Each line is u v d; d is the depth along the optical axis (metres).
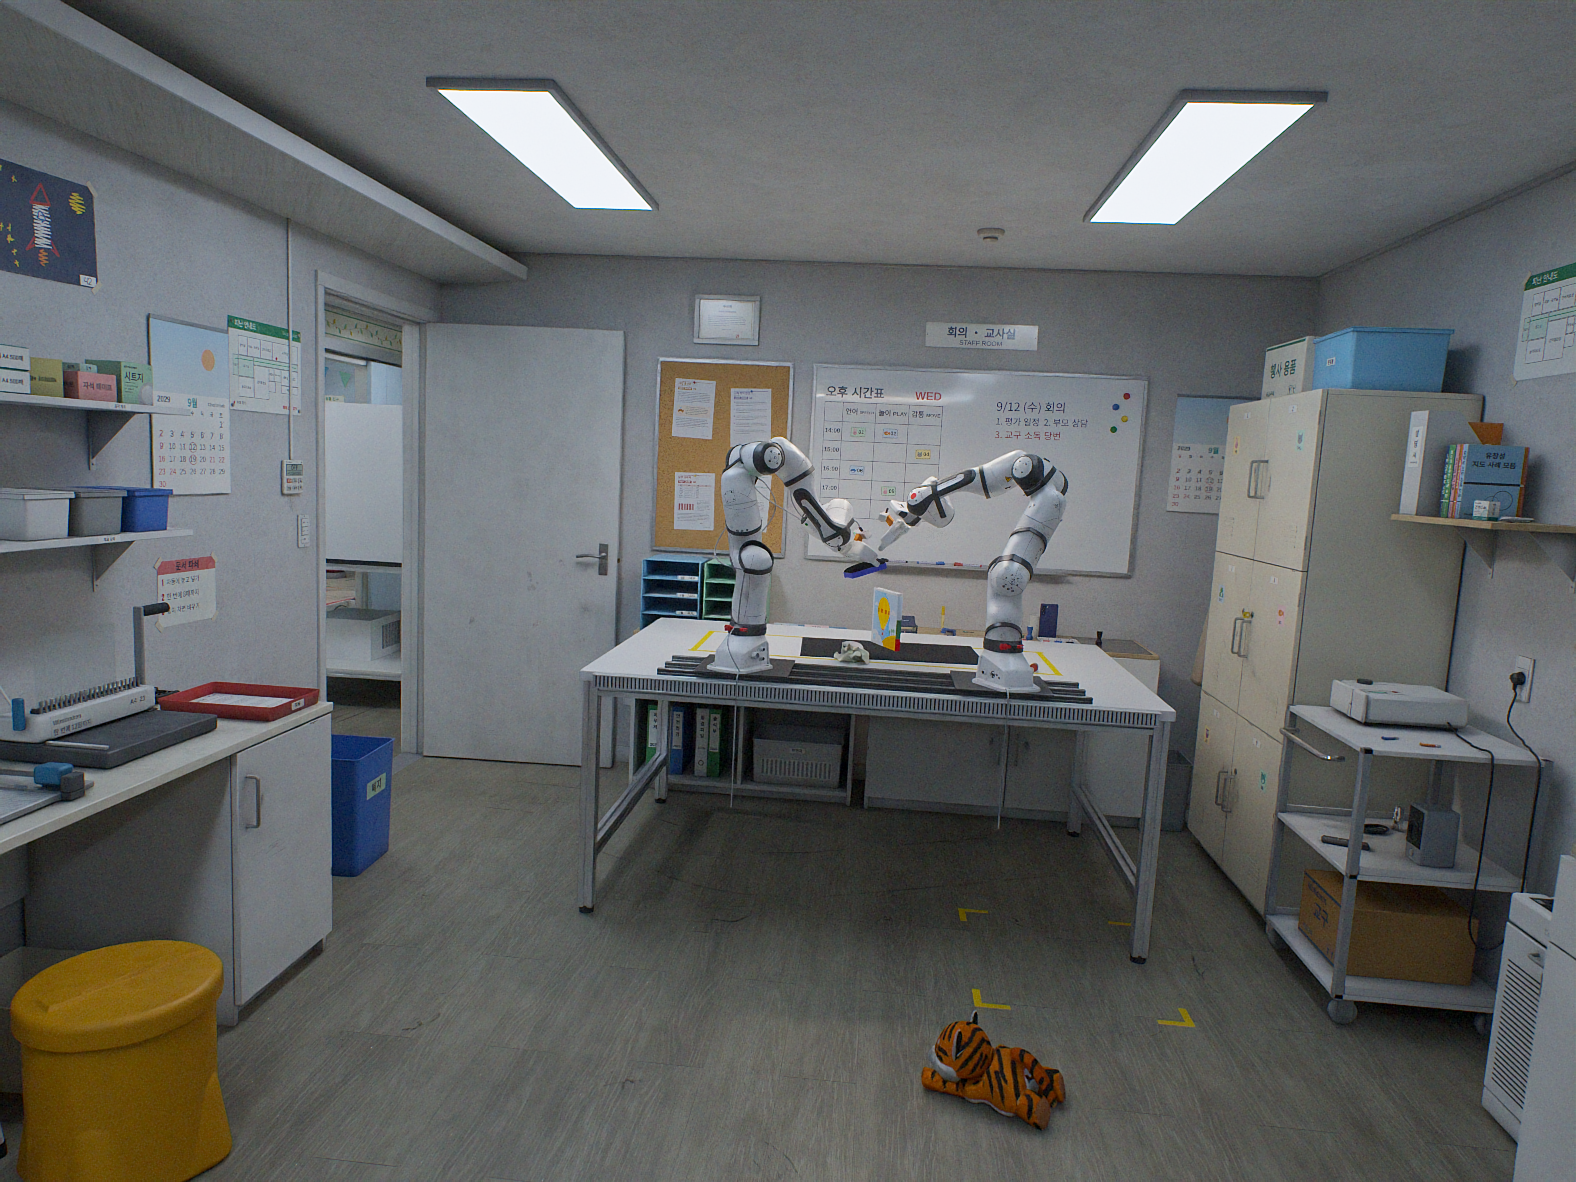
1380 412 3.250
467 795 4.483
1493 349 3.194
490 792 4.538
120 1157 1.962
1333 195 3.259
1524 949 2.403
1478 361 3.272
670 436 4.874
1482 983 2.974
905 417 4.759
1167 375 4.637
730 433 4.845
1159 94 2.488
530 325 4.889
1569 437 2.814
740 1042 2.673
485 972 2.967
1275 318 4.565
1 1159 2.112
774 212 3.833
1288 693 3.380
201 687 2.936
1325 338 3.501
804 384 4.797
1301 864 3.440
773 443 3.245
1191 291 4.586
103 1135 1.943
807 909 3.497
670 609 4.731
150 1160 1.997
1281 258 4.178
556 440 4.786
